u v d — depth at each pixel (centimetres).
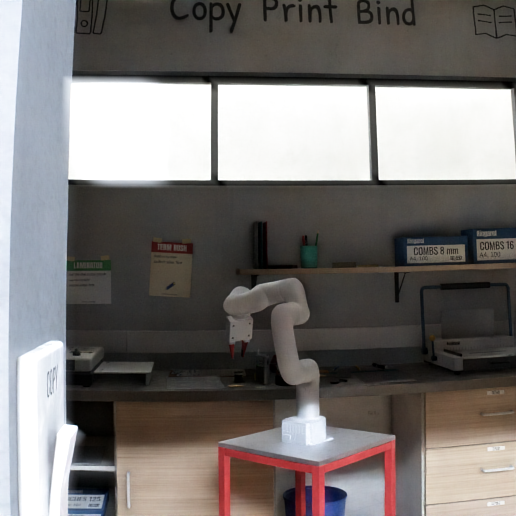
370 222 355.4
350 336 341.0
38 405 30.4
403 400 309.8
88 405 326.1
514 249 340.3
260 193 353.2
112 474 321.1
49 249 38.8
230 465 272.7
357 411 326.5
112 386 282.4
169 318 338.7
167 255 343.6
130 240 343.7
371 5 375.9
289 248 349.7
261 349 336.4
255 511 270.1
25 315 32.5
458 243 338.4
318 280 348.1
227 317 275.2
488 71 375.3
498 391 286.8
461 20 379.1
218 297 342.5
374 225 355.3
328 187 356.7
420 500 279.6
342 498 300.4
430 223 358.0
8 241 29.9
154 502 267.5
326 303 346.5
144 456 270.5
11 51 31.3
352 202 356.4
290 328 246.4
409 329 344.0
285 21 370.0
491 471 277.2
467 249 338.2
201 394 274.5
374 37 372.8
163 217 347.0
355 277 349.9
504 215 362.1
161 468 270.2
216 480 271.2
